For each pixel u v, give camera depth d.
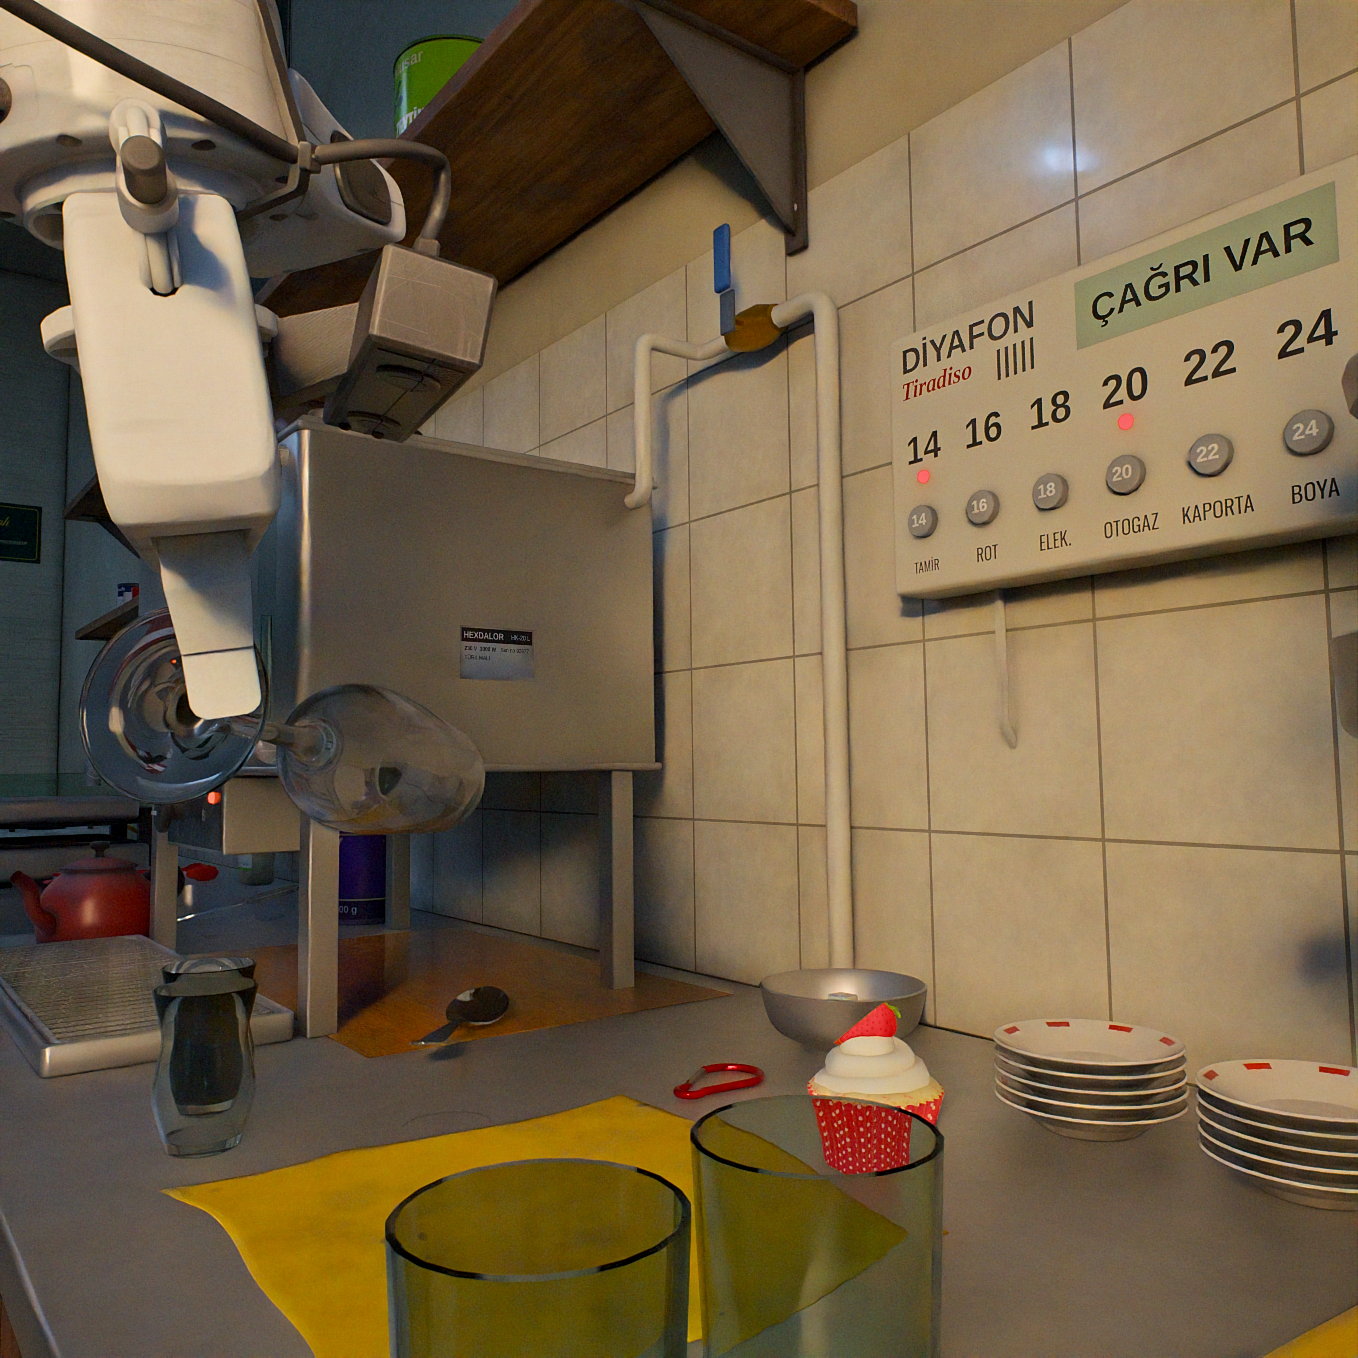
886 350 0.933
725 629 1.087
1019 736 0.814
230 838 0.983
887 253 0.936
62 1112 0.676
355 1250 0.475
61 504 4.297
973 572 0.796
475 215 1.292
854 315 0.964
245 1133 0.633
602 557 1.023
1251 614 0.685
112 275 0.231
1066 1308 0.419
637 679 1.037
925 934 0.877
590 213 1.290
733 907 1.062
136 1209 0.525
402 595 0.903
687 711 1.130
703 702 1.110
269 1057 0.799
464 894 1.506
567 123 1.109
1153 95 0.749
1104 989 0.753
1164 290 0.688
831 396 0.934
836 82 1.004
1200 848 0.704
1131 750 0.744
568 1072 0.750
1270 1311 0.415
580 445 1.313
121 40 0.276
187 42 0.284
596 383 1.290
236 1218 0.509
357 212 0.356
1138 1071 0.594
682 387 1.157
